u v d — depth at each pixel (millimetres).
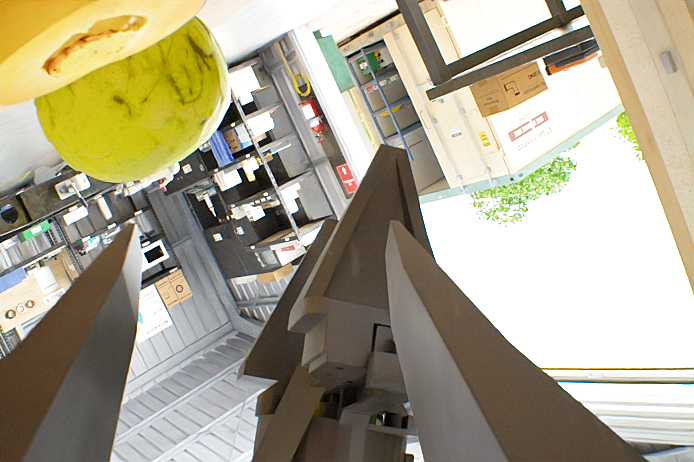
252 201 8035
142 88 354
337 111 7478
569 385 6305
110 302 125
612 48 1529
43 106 366
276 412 271
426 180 12316
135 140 364
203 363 10804
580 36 1702
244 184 8827
